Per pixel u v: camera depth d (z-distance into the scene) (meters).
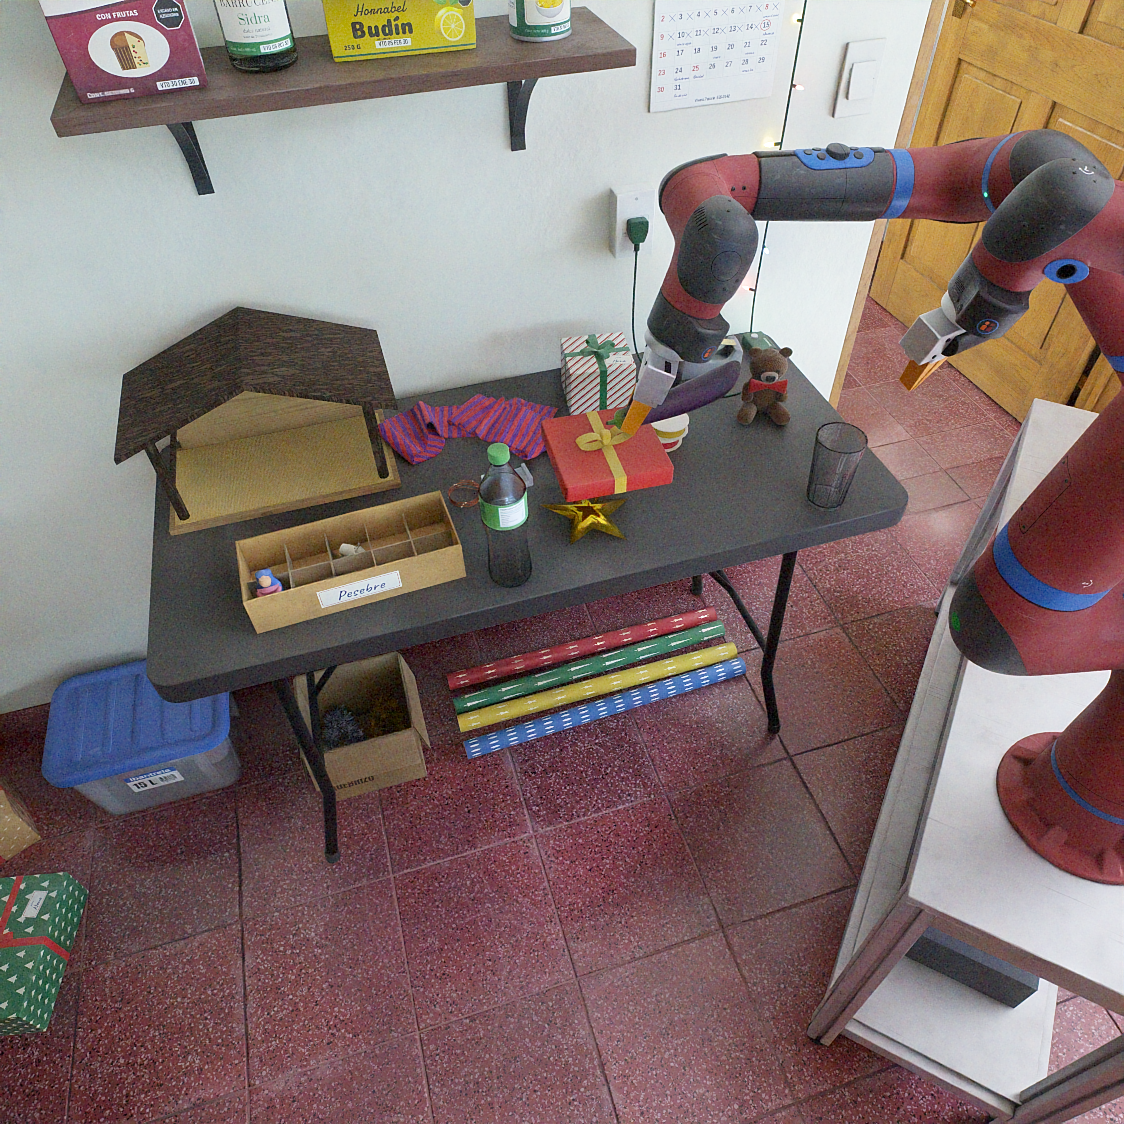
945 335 0.989
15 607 1.689
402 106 1.250
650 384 1.094
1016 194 0.877
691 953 1.592
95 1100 1.447
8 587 1.650
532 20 1.090
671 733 1.924
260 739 1.937
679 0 1.256
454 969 1.582
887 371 2.895
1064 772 1.003
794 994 1.539
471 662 2.076
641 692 1.954
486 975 1.573
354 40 1.053
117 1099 1.448
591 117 1.343
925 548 2.310
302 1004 1.546
